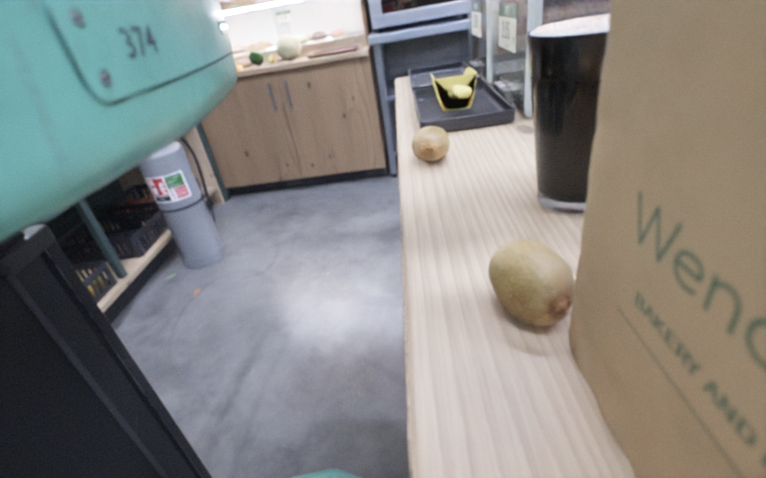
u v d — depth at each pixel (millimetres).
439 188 429
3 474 254
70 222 2216
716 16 97
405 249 338
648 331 143
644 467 156
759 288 93
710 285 109
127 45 131
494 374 216
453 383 216
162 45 151
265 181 2617
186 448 475
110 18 124
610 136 153
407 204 408
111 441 354
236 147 2505
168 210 1824
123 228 2171
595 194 171
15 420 269
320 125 2408
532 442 182
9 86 95
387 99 2331
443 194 415
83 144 113
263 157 2531
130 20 134
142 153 138
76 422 320
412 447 191
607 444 176
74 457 311
